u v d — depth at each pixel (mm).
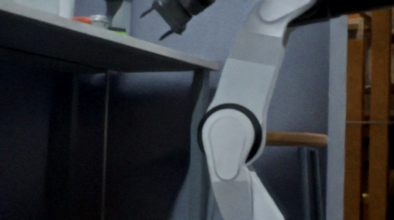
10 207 2737
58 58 2539
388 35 4596
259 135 1886
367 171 7082
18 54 2469
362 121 4583
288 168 2651
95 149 2957
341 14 1936
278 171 2664
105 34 2115
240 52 1911
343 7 1912
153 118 2868
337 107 2692
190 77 2820
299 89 2654
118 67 2713
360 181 4621
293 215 2633
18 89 2773
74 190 2882
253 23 1890
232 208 1884
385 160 4552
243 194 1869
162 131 2850
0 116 2693
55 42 2202
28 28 1988
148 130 2873
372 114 4593
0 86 2693
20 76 2783
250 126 1864
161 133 2851
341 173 2732
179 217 2799
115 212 2904
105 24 2219
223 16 2785
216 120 1868
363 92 4694
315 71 2636
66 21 1966
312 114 2630
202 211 2655
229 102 1915
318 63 2634
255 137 1879
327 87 2616
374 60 4611
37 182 2864
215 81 2780
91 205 2947
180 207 2801
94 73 2912
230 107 1894
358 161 4615
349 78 4663
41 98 2884
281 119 2672
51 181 2935
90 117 2975
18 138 2774
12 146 2746
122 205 2895
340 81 2721
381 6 1913
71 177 2866
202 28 2814
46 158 2909
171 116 2839
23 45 2277
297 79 2660
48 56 2495
